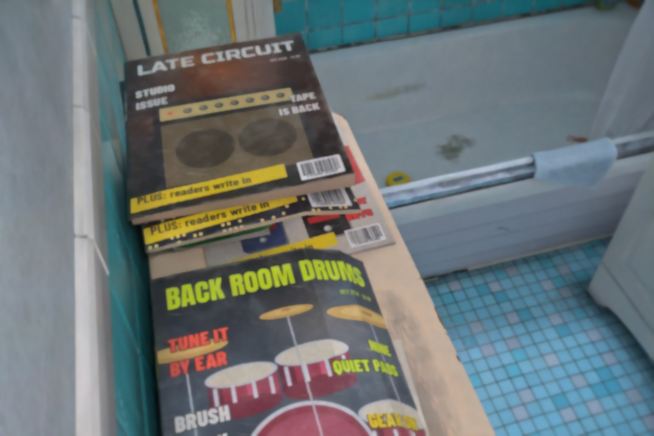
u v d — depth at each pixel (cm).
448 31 206.6
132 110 68.8
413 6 198.6
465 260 179.4
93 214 46.7
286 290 56.1
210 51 75.7
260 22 110.6
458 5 203.0
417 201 154.1
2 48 36.0
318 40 198.0
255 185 60.1
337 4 190.9
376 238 71.4
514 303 174.5
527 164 161.1
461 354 164.1
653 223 144.1
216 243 71.0
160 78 72.3
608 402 154.4
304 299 55.4
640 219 148.2
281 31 192.2
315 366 51.0
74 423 34.3
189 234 57.6
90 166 50.0
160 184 60.7
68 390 34.5
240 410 48.6
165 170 61.9
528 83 224.4
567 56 219.5
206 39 109.8
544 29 210.6
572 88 227.7
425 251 168.5
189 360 51.6
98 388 37.0
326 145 63.4
